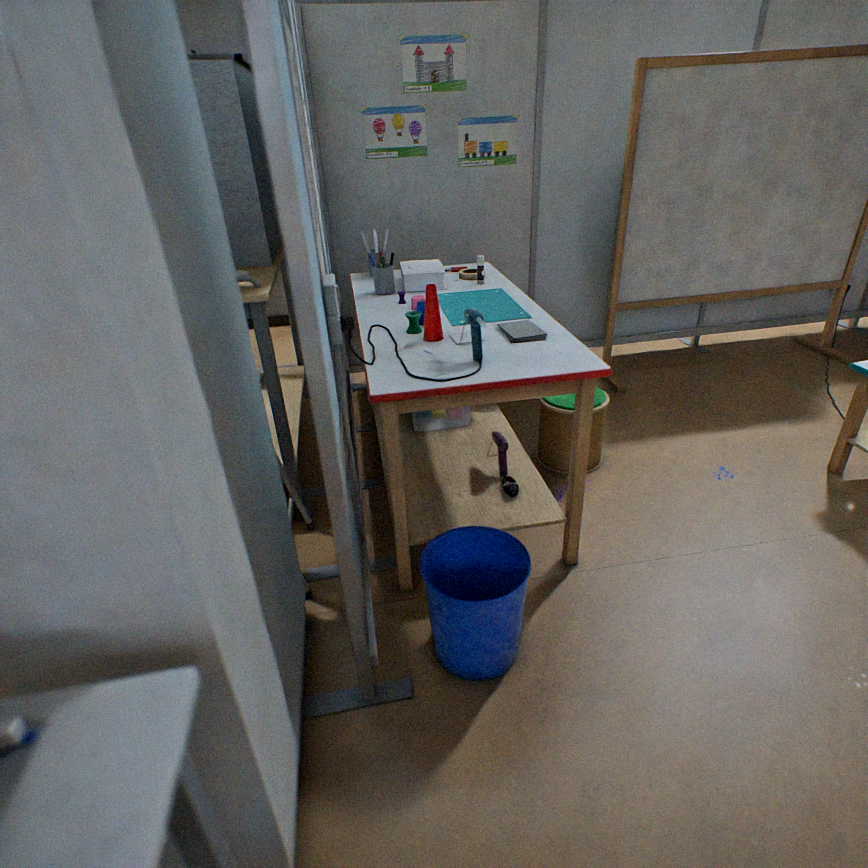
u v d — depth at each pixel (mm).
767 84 2637
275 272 1988
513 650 1531
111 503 660
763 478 2295
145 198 728
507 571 1611
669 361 3378
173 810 711
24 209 508
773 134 2749
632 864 1155
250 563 1050
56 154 509
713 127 2684
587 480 2332
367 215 2854
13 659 742
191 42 3397
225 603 855
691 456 2459
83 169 560
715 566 1872
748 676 1514
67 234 522
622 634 1646
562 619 1702
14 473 622
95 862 517
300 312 973
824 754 1333
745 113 2680
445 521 1814
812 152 2825
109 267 588
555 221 3034
